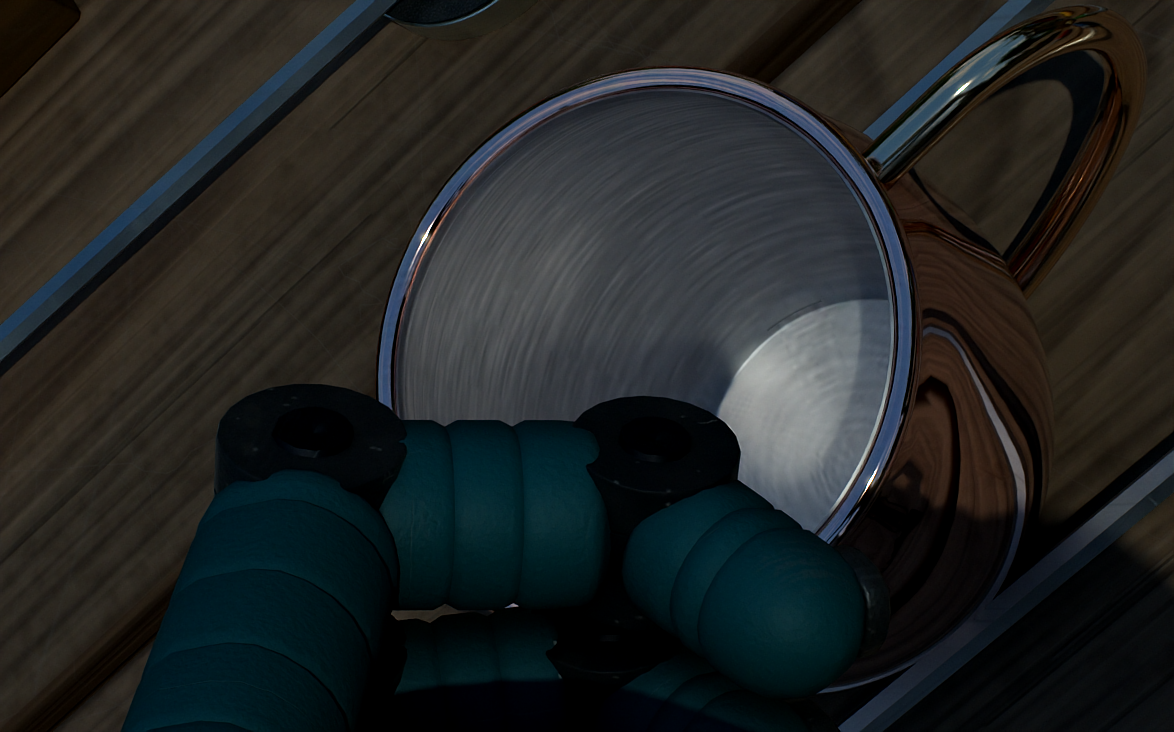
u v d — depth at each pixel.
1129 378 0.573
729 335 0.602
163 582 0.668
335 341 0.658
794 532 0.241
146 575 0.669
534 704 0.248
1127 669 0.562
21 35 0.704
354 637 0.229
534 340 0.575
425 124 0.659
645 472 0.244
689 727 0.244
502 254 0.556
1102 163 0.552
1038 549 0.575
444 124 0.656
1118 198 0.582
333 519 0.235
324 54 0.653
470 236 0.541
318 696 0.221
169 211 0.686
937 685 0.561
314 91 0.674
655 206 0.575
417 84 0.662
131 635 0.676
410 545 0.241
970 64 0.506
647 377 0.597
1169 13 0.584
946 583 0.522
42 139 0.708
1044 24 0.509
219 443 0.242
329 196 0.666
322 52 0.653
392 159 0.661
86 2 0.710
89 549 0.677
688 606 0.240
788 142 0.559
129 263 0.688
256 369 0.666
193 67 0.691
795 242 0.591
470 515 0.242
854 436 0.593
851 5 0.631
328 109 0.671
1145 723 0.558
